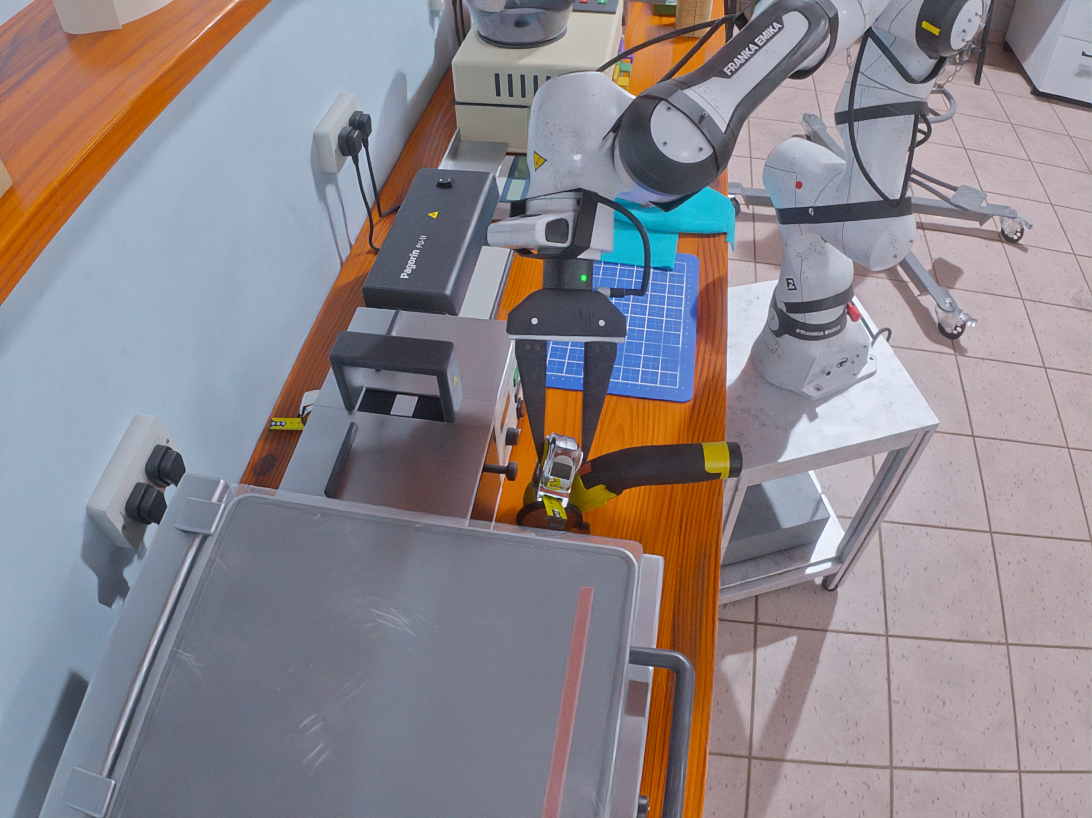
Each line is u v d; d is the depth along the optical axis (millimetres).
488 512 917
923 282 2207
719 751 1493
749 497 1582
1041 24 3041
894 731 1492
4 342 546
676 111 645
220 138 827
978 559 1735
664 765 743
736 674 1596
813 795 1422
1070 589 1664
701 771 737
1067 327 2220
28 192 315
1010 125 3000
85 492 670
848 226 1009
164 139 723
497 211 1263
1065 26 2840
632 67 1629
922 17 763
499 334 914
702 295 1165
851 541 1543
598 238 746
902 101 913
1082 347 2165
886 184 974
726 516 1305
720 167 663
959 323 2124
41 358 593
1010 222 2427
